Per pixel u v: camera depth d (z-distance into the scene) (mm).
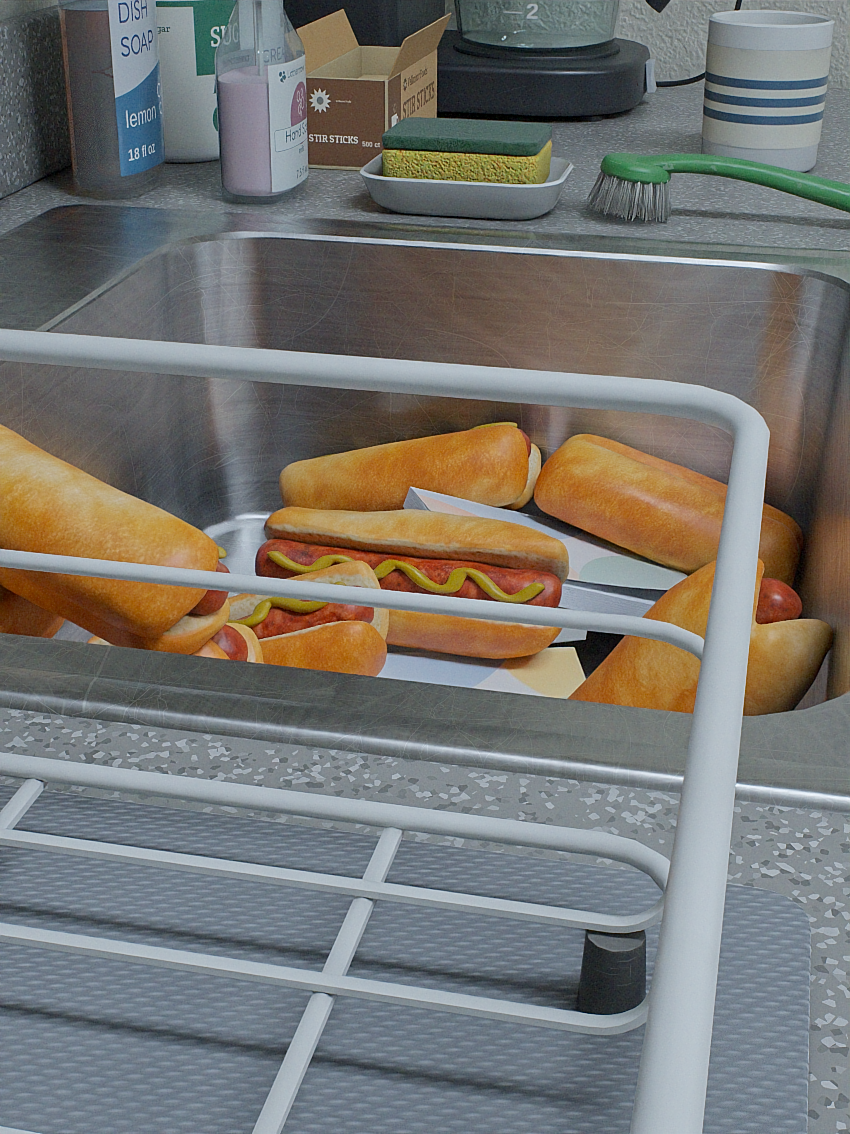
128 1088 312
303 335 941
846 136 1210
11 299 799
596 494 868
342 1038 325
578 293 897
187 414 933
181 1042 323
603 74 1237
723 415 297
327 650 696
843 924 365
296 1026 328
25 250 884
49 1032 326
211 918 359
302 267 927
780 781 411
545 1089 312
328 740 431
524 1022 298
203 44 1074
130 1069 317
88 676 460
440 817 353
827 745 429
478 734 430
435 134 962
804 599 806
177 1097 310
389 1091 312
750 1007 334
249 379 324
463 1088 313
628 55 1289
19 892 367
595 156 1137
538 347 913
